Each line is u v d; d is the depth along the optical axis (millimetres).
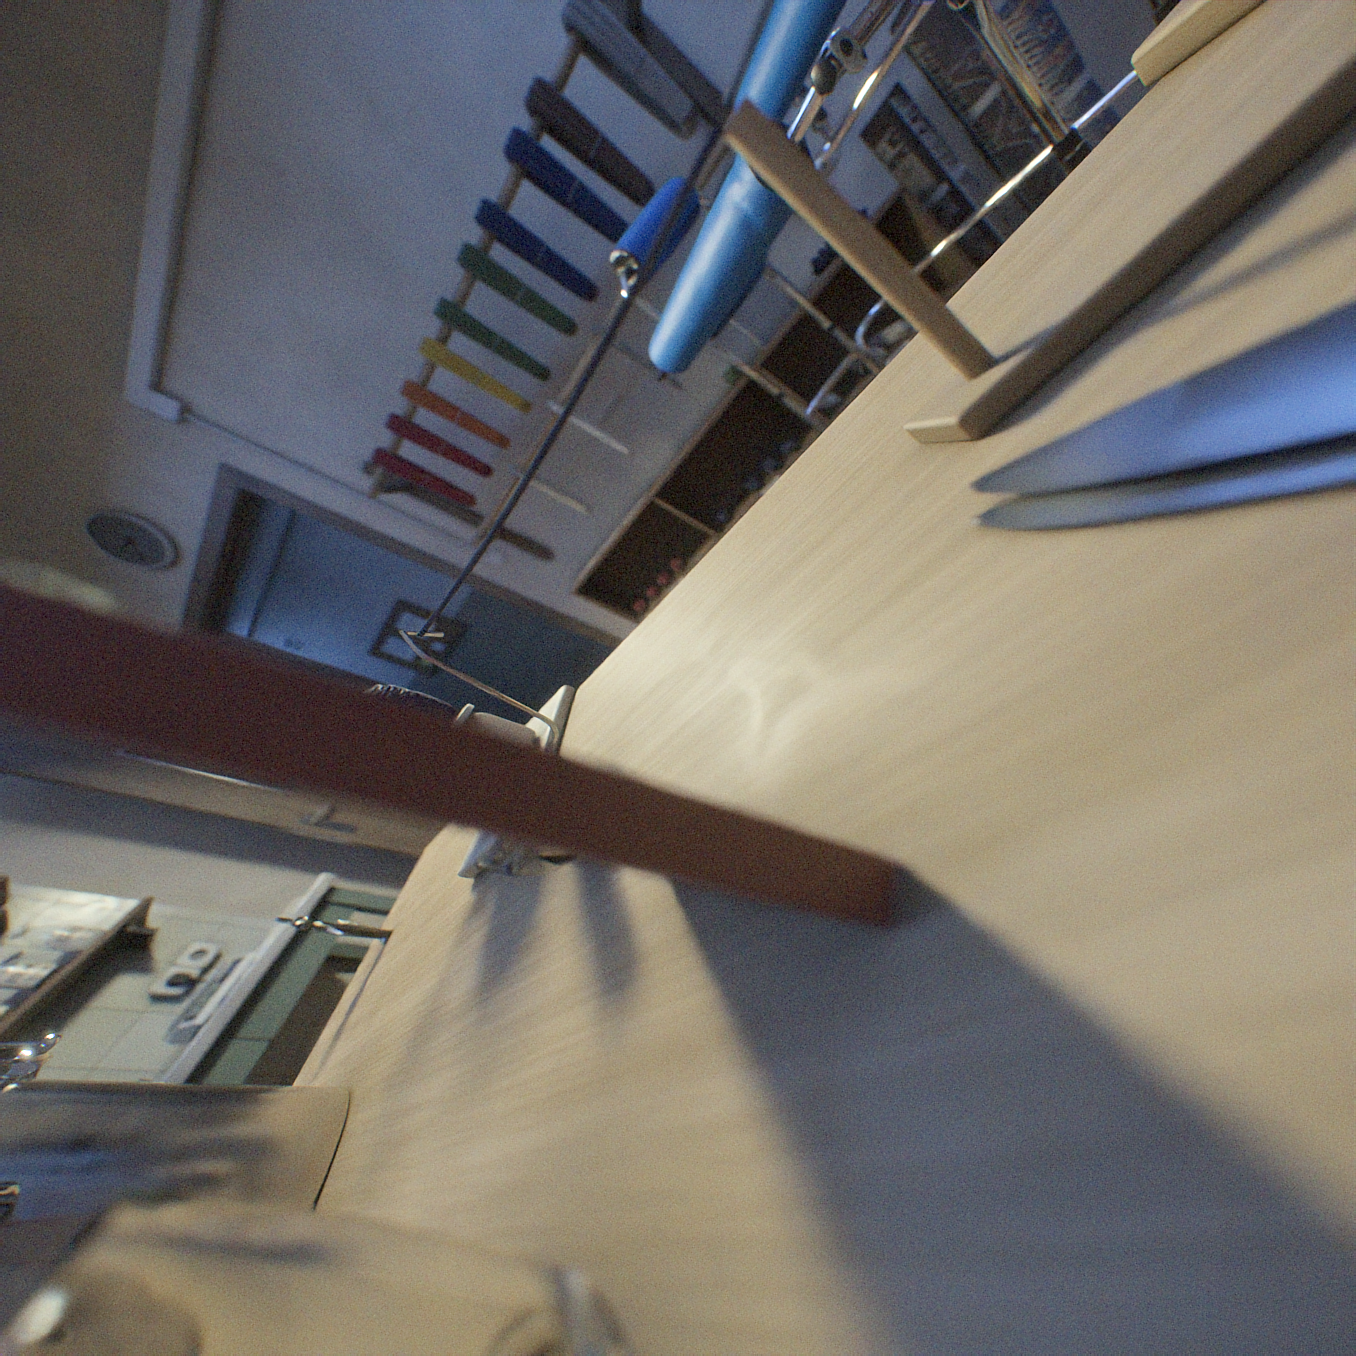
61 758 1539
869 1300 58
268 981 1150
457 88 1234
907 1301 55
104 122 1238
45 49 1159
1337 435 71
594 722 332
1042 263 204
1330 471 69
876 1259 59
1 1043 226
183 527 1937
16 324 1493
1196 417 87
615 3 1145
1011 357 147
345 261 1439
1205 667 70
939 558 136
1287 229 108
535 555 2073
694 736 192
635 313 1561
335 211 1368
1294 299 95
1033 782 79
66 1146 190
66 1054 1207
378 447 1610
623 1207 91
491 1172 127
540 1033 149
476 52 1198
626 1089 108
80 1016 1270
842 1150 69
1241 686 65
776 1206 71
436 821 52
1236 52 180
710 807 71
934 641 117
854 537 187
